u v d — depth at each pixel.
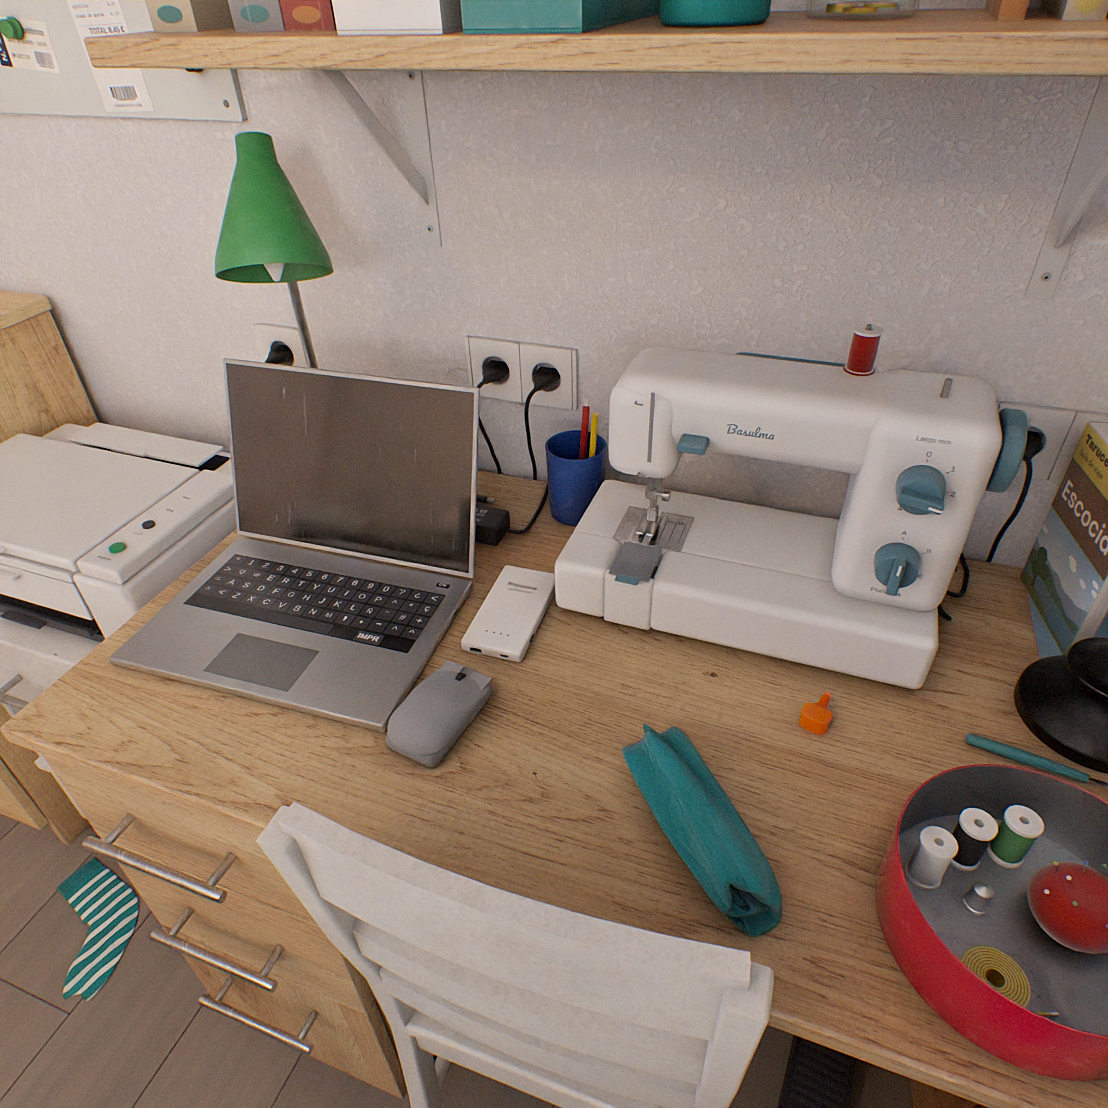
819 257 0.783
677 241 0.824
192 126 0.952
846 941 0.551
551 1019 0.559
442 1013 0.673
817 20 0.560
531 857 0.610
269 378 0.863
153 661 0.780
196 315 1.134
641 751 0.645
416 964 0.594
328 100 0.870
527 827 0.631
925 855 0.558
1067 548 0.767
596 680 0.759
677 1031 0.478
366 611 0.832
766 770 0.669
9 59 0.977
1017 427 0.623
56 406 1.253
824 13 0.628
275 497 0.912
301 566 0.899
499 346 0.969
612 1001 0.475
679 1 0.529
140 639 0.807
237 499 0.930
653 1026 0.481
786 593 0.742
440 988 0.603
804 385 0.665
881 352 0.816
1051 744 0.675
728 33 0.487
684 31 0.508
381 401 0.830
